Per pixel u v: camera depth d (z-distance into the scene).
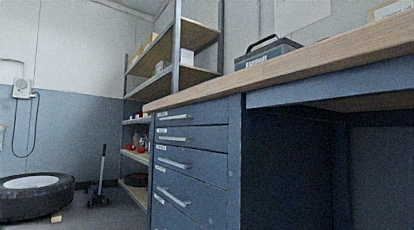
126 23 2.546
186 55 1.303
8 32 1.947
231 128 0.460
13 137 1.895
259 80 0.356
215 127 0.520
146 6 2.544
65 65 2.178
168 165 0.757
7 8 1.953
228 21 1.364
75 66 2.227
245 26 1.220
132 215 1.569
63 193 1.517
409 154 0.593
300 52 0.293
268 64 0.341
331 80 0.289
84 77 2.268
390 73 0.235
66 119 2.157
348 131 0.700
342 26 0.766
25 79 1.936
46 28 2.107
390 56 0.232
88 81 2.286
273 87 0.374
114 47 2.455
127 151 2.076
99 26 2.378
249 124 0.449
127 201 1.883
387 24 0.212
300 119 0.626
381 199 0.640
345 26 0.758
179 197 0.666
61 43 2.170
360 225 0.681
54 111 2.105
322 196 0.668
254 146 0.513
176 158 0.703
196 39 1.488
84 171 2.218
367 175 0.674
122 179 2.312
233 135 0.453
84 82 2.265
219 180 0.493
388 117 0.600
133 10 2.571
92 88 2.304
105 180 2.316
